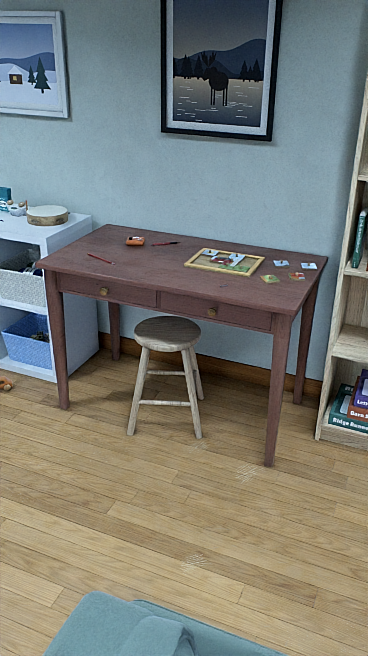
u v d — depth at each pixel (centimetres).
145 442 257.3
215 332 298.3
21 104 285.9
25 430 263.6
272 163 251.4
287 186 253.0
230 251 259.5
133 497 227.3
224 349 300.5
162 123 260.4
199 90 249.1
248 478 237.8
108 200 291.0
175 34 243.3
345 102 230.3
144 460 246.7
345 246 219.4
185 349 247.8
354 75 225.1
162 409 279.5
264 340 289.0
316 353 280.8
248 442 258.3
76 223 283.6
